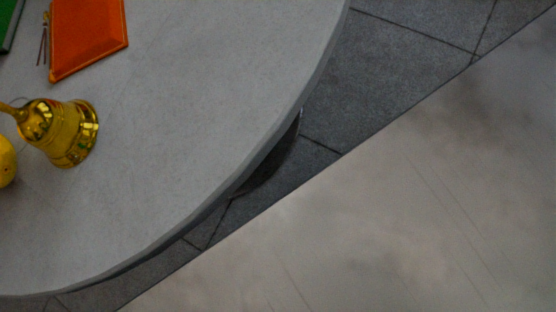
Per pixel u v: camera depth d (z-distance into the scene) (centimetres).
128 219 27.3
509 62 24.0
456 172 23.4
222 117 27.2
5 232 30.3
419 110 24.8
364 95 79.0
